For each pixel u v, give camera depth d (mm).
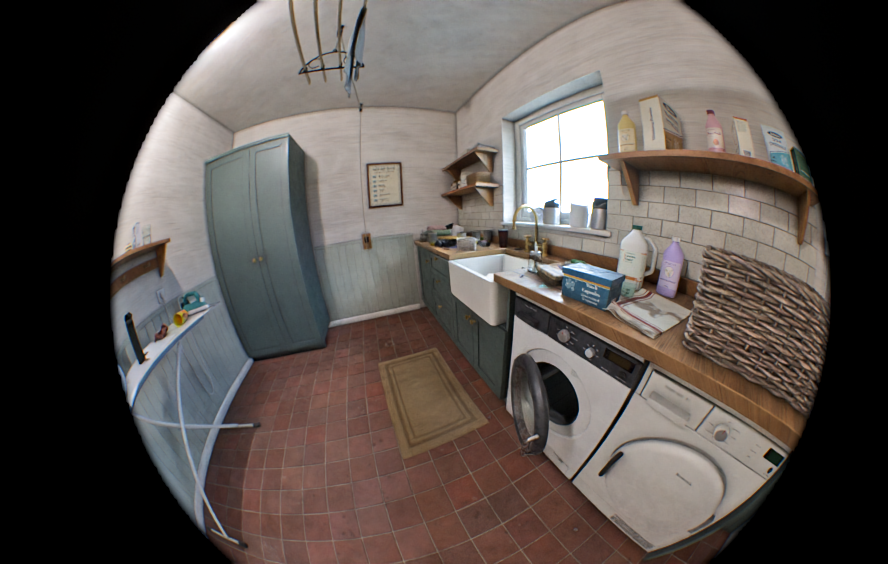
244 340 1331
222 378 903
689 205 535
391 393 1349
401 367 1628
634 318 479
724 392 192
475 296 1152
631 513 342
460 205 2450
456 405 1265
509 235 1751
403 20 562
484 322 1191
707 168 372
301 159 1465
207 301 900
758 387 135
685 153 370
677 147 446
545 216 1339
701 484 171
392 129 1880
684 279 620
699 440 246
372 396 1315
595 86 781
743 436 128
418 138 2050
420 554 418
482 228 2136
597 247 1031
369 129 1767
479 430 1085
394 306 2587
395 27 614
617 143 747
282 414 1000
